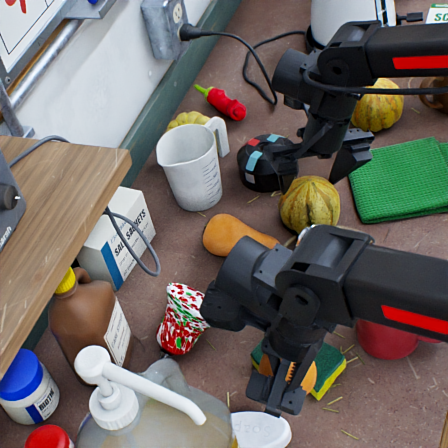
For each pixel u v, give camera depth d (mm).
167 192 1370
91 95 1268
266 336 835
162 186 1384
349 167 1169
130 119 1394
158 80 1467
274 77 1081
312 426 1001
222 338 1130
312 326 740
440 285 609
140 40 1383
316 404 1021
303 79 1041
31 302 791
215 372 1094
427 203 1183
